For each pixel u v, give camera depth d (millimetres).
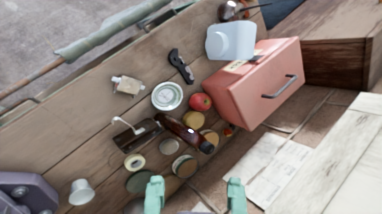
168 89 532
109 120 474
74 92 411
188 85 577
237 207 206
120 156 525
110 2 1125
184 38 518
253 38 483
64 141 431
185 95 583
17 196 362
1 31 913
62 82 916
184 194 683
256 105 578
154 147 581
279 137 682
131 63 460
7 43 938
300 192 300
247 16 595
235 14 524
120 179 549
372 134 318
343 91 720
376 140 314
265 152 660
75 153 454
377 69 633
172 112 576
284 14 1276
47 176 435
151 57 483
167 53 504
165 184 642
